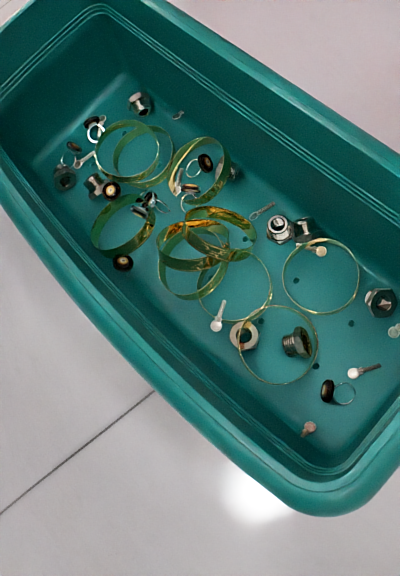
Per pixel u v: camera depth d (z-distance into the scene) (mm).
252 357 450
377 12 660
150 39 492
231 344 456
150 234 470
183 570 353
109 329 309
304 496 262
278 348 455
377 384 440
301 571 360
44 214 395
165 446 413
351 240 490
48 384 433
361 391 437
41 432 407
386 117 584
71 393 431
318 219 506
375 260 485
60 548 351
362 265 493
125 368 448
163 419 426
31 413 415
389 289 459
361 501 266
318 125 385
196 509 385
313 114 385
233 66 410
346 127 382
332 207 471
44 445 400
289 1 670
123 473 396
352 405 431
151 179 522
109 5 512
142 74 574
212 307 472
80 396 430
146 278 484
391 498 397
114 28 538
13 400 419
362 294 480
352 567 363
